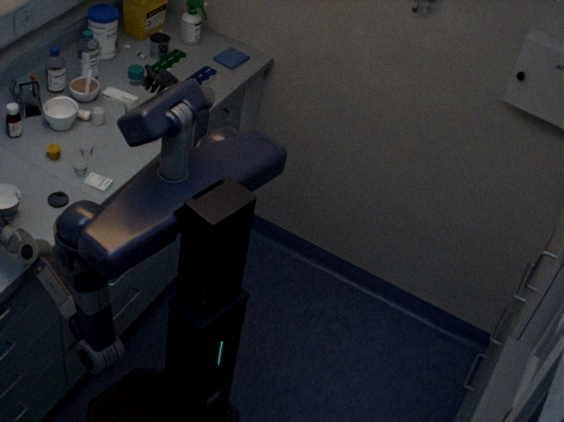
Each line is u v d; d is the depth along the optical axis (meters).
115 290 2.617
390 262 3.159
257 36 2.862
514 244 2.790
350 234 3.186
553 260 1.919
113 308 2.667
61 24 2.676
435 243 2.981
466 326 3.136
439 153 2.741
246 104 2.925
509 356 1.995
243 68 2.787
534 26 2.294
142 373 2.563
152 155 2.375
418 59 2.573
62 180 2.242
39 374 2.376
